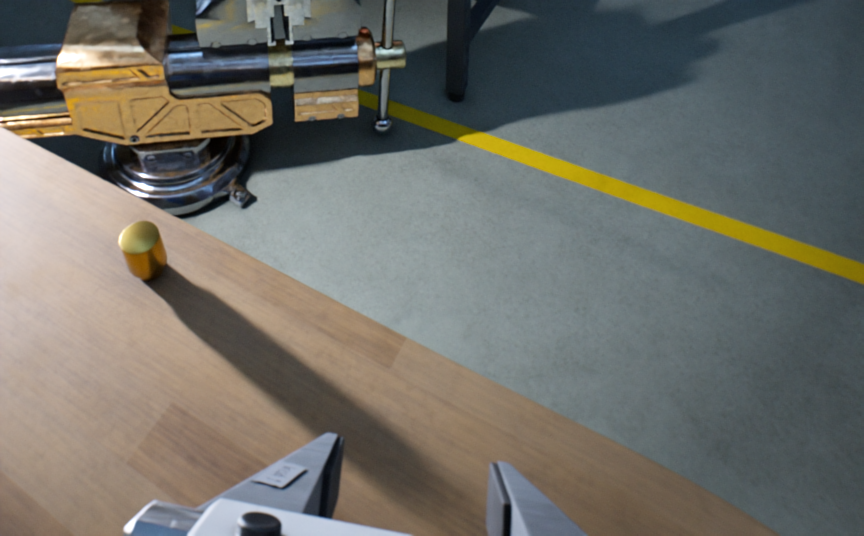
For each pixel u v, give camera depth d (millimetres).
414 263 1503
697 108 1784
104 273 520
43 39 2287
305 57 1583
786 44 1941
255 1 1447
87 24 1538
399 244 1544
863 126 1682
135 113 1585
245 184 1720
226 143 1725
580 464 389
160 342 473
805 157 1625
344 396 433
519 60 1992
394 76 1985
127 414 436
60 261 532
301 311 482
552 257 1485
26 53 1565
